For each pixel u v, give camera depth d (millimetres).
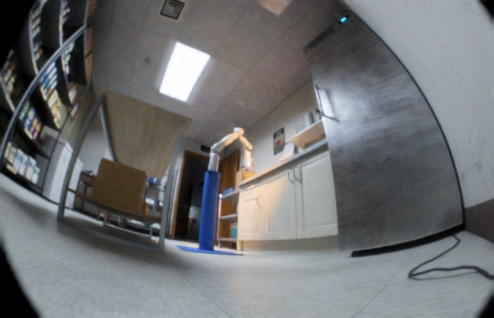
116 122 1089
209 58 2331
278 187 1788
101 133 2903
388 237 639
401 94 744
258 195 2028
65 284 71
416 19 189
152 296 190
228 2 1550
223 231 3392
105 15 1212
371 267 426
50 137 1129
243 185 2379
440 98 362
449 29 92
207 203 1628
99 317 64
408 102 701
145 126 1162
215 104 3258
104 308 86
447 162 470
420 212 540
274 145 3006
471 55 72
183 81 2709
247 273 559
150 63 2262
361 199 841
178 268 485
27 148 704
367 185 834
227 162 4137
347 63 1140
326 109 1235
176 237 5053
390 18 363
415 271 224
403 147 700
